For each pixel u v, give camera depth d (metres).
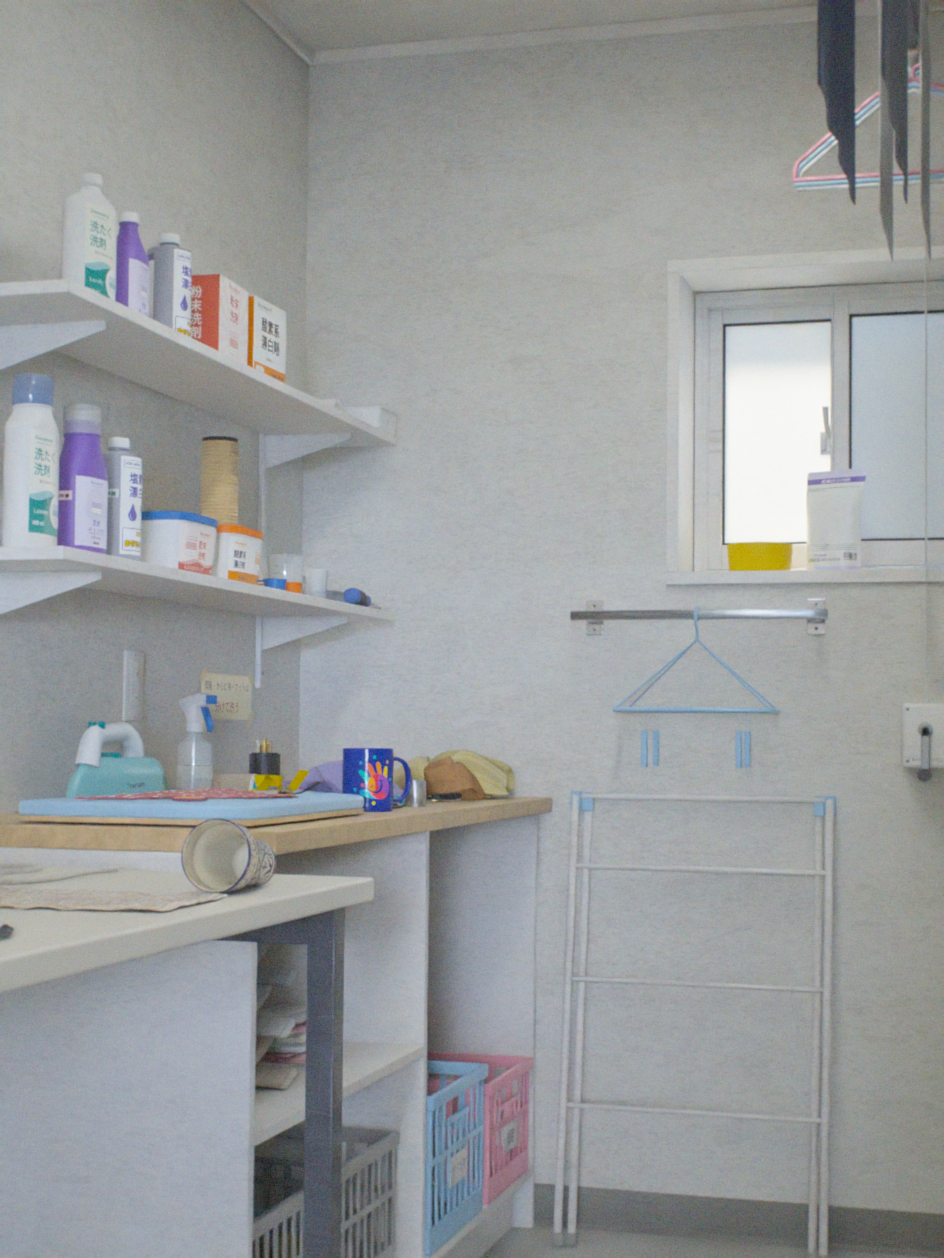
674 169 3.896
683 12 3.874
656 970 3.824
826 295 3.970
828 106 2.195
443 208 4.026
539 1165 3.867
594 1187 3.835
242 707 3.753
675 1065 3.804
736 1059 3.772
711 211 3.871
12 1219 2.509
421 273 4.032
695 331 4.041
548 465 3.936
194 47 3.549
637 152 3.919
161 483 3.406
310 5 3.858
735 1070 3.771
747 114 3.862
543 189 3.969
